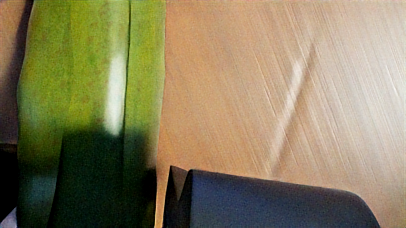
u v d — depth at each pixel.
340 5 0.108
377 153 0.112
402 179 0.112
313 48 0.110
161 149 0.114
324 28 0.109
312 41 0.109
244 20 0.109
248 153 0.113
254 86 0.111
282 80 0.111
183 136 0.113
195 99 0.112
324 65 0.110
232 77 0.111
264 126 0.112
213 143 0.113
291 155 0.113
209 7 0.109
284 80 0.111
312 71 0.110
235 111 0.112
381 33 0.109
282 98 0.111
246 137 0.113
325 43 0.109
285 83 0.111
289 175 0.113
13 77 0.113
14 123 0.114
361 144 0.112
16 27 0.111
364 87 0.110
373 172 0.112
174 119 0.113
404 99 0.110
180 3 0.109
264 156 0.113
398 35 0.109
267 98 0.111
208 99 0.112
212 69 0.111
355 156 0.112
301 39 0.109
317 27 0.109
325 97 0.111
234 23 0.110
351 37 0.109
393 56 0.109
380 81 0.110
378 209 0.113
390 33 0.109
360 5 0.108
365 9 0.108
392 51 0.109
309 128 0.112
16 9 0.111
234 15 0.109
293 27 0.109
